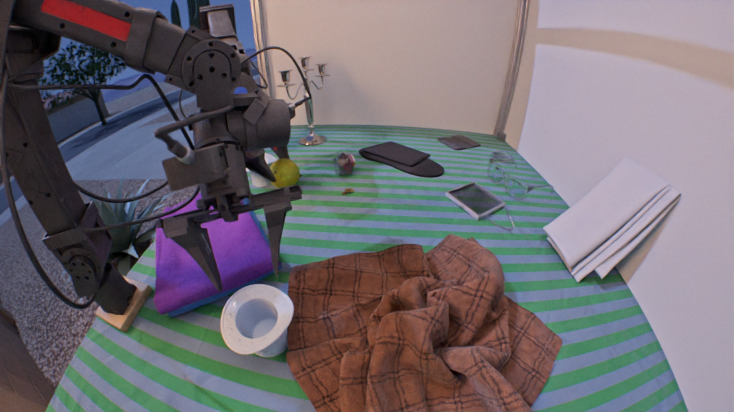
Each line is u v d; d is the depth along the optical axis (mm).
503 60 649
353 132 801
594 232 273
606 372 170
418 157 606
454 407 183
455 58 676
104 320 226
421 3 575
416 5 582
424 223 418
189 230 204
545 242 367
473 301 222
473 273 266
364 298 295
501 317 236
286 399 196
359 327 262
